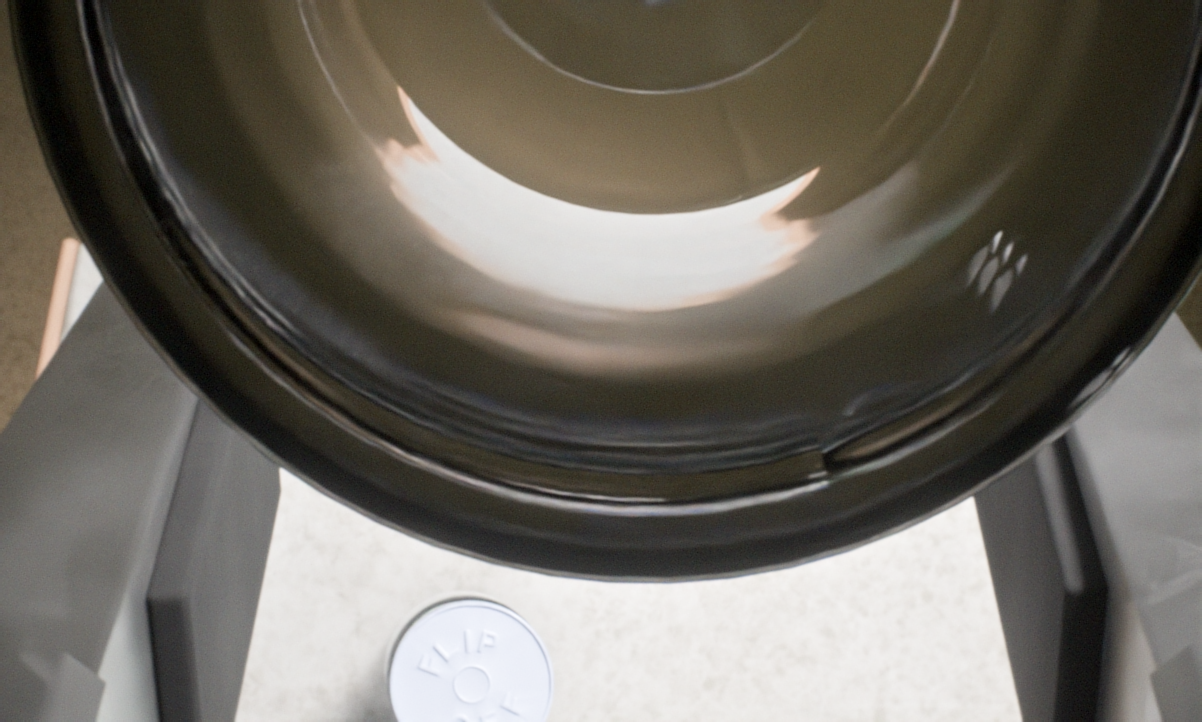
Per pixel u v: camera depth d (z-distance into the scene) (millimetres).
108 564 122
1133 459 131
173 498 132
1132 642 119
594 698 512
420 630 460
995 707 519
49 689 108
